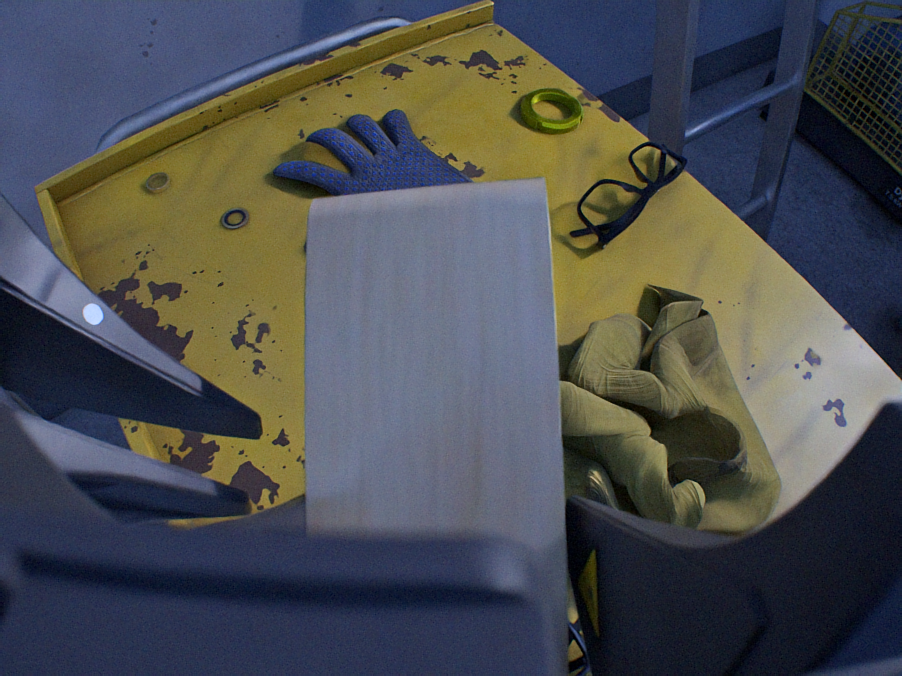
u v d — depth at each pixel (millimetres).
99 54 784
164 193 505
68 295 122
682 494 319
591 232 491
